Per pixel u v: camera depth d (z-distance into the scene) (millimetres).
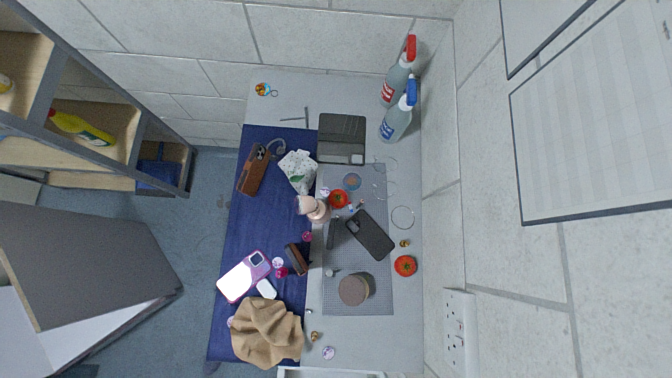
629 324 243
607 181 268
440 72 718
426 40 736
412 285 734
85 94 1144
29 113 751
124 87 1070
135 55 879
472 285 501
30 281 805
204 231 1628
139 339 1479
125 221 1448
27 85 768
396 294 727
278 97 854
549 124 344
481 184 490
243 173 708
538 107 364
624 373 244
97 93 1129
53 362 1250
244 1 661
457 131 604
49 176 1553
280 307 674
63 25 774
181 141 1533
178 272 1568
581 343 285
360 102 860
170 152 1613
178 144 1626
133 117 1186
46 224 985
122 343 1472
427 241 720
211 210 1659
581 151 297
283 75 873
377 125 843
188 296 1539
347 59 829
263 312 667
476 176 509
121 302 1065
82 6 705
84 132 1012
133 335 1483
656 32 236
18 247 839
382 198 786
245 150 806
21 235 873
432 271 674
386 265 741
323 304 712
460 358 473
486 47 508
